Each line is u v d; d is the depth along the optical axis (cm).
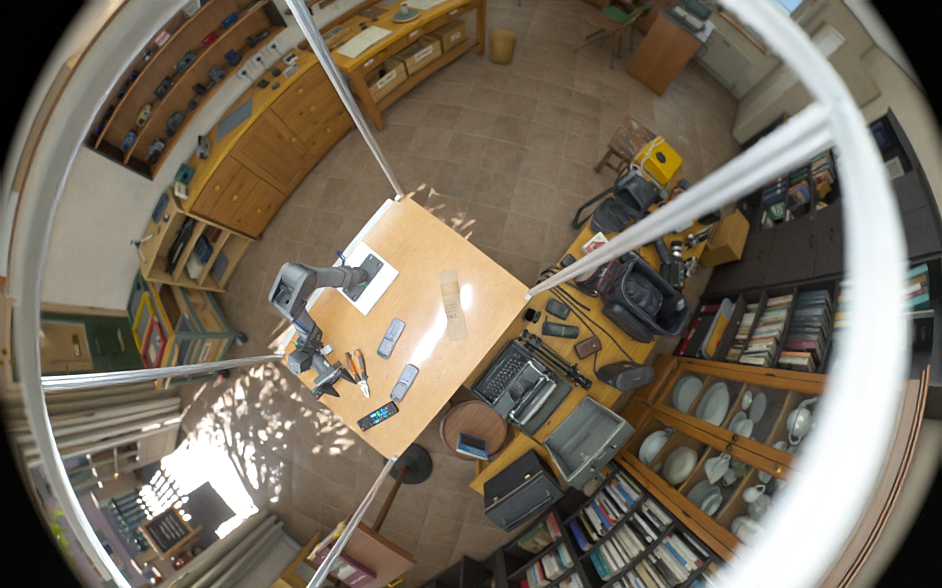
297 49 115.8
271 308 184.4
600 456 88.7
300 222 191.1
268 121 122.6
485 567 157.4
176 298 135.4
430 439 176.9
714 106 211.9
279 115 126.0
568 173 196.1
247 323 182.9
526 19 218.3
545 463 123.2
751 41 123.8
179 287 134.5
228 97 105.1
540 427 127.6
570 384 130.2
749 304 137.1
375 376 96.4
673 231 140.9
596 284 122.0
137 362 143.5
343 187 193.9
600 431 118.0
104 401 71.4
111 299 83.5
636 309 112.2
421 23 128.3
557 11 222.4
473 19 217.2
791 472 41.0
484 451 133.8
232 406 175.4
